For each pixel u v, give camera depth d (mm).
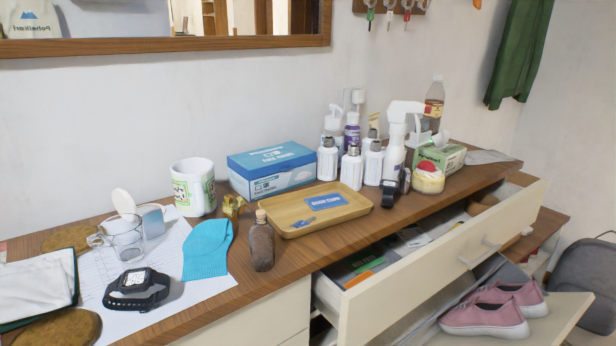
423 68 1170
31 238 609
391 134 765
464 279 1161
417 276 653
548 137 1696
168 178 761
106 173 681
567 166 1660
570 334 1568
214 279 528
